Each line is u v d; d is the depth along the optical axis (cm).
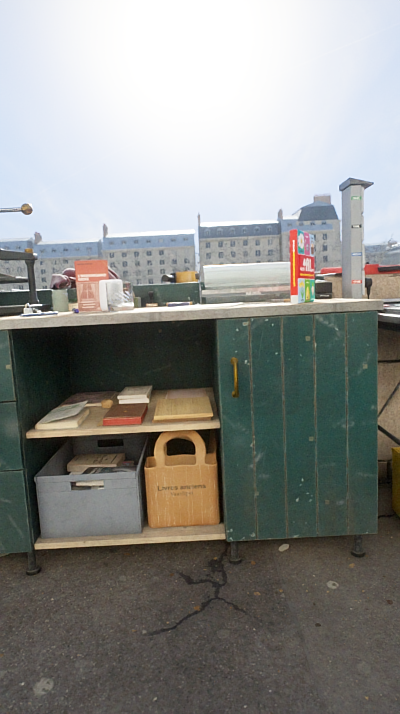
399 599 127.8
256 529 142.3
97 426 144.6
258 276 178.0
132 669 108.4
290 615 123.7
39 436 142.0
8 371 134.3
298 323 133.6
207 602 130.6
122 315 132.3
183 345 193.9
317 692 99.6
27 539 141.1
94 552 159.4
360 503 141.1
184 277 209.2
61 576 146.5
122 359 194.4
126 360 194.5
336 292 196.2
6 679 107.4
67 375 190.2
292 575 140.9
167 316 132.5
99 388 195.9
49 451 162.7
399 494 172.0
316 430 137.9
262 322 133.4
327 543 157.6
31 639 119.7
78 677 106.9
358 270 158.2
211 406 162.7
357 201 155.2
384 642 112.7
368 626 118.2
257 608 127.1
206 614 125.7
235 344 134.1
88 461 175.8
